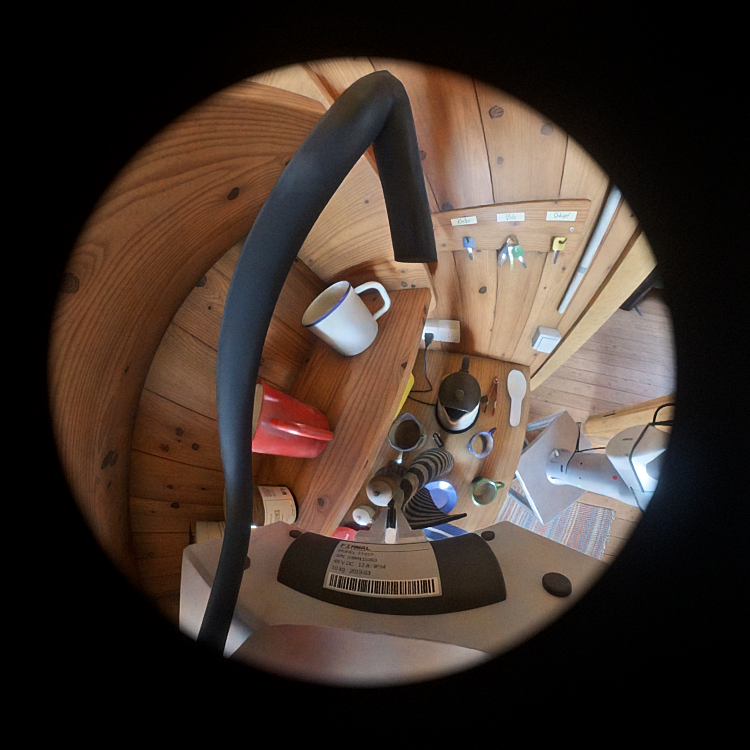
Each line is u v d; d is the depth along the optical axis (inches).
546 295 5.56
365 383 7.30
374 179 2.78
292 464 7.45
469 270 9.48
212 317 5.67
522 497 11.89
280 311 9.38
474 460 14.10
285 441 4.93
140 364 2.00
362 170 2.45
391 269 7.89
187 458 4.45
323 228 6.08
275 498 5.03
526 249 4.06
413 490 5.53
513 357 14.88
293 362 11.06
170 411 3.90
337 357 9.38
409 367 6.76
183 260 2.10
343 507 4.87
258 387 5.96
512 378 14.76
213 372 6.33
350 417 6.88
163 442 3.25
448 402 12.84
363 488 20.51
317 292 11.34
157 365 3.19
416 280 7.88
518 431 11.75
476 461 13.86
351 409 7.06
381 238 5.94
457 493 13.01
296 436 5.33
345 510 5.06
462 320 15.91
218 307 5.81
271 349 9.48
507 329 12.12
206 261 3.63
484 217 4.27
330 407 7.83
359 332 7.31
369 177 2.72
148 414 2.67
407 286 8.70
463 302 13.38
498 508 8.48
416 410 22.67
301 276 9.82
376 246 6.59
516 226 3.34
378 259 7.49
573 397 17.55
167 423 3.66
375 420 6.14
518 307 8.87
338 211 4.79
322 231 6.32
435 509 6.75
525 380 13.15
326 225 5.83
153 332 2.36
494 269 7.68
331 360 9.58
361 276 9.45
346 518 18.47
